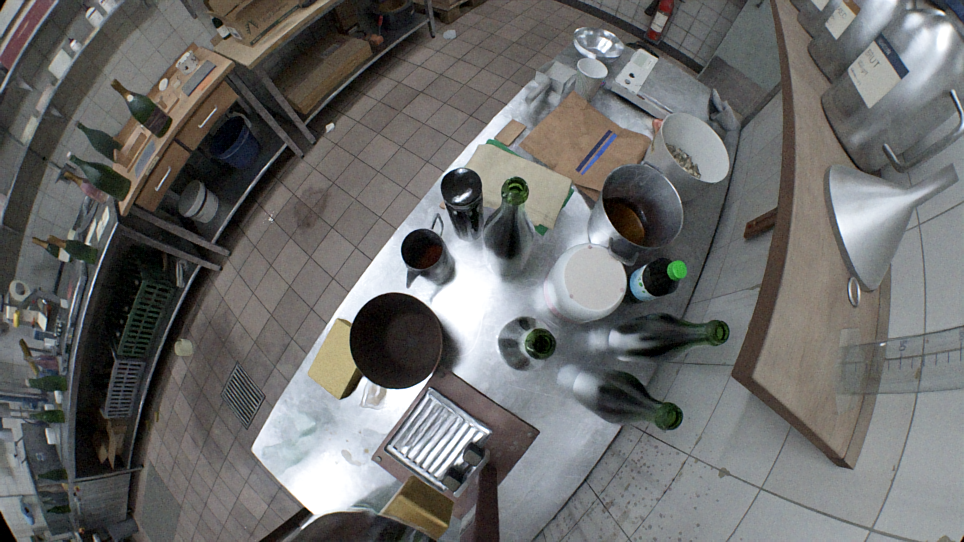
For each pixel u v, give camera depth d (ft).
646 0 5.442
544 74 2.358
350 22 5.452
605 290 1.616
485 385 1.869
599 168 2.244
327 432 1.768
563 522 1.527
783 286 0.432
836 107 0.507
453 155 5.495
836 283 0.428
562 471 1.705
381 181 5.377
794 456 0.545
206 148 4.301
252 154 4.669
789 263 0.443
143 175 2.442
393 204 5.249
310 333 4.664
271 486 3.860
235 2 2.839
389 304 1.783
